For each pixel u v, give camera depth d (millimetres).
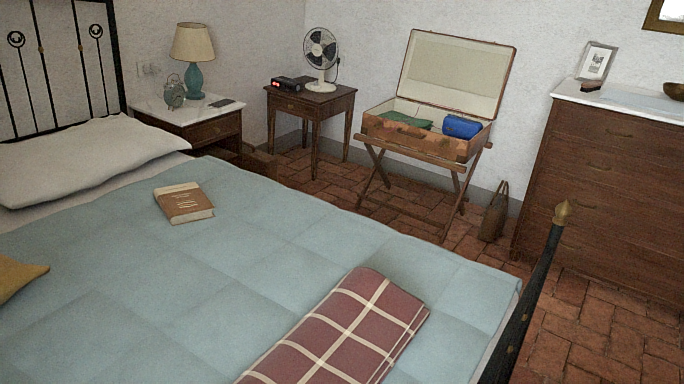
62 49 2023
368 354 1057
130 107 2373
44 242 1409
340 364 1025
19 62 1900
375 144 2616
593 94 2185
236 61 2909
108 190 1767
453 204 3098
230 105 2492
